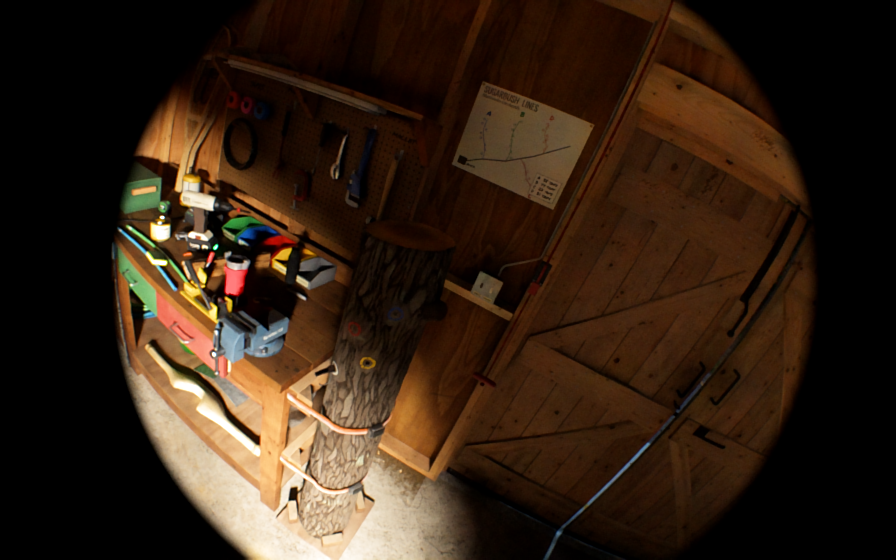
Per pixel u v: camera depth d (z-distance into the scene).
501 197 1.253
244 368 0.957
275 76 1.120
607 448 1.427
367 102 1.038
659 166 1.060
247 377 0.965
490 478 1.676
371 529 1.347
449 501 1.625
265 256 1.315
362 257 0.736
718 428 1.233
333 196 1.383
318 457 1.014
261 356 0.922
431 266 0.741
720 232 1.035
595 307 1.269
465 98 1.189
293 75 1.084
